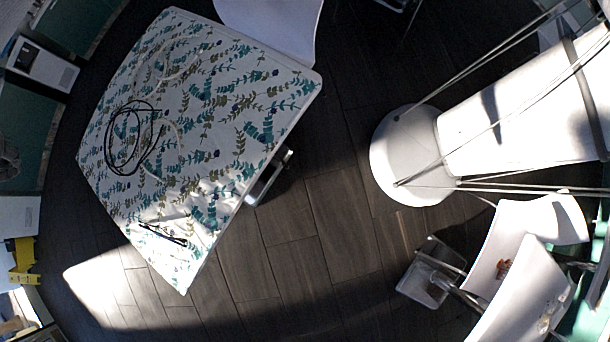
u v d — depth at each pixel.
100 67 1.249
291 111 0.425
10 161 0.121
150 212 0.414
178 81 0.431
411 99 1.208
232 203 0.415
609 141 0.160
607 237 0.406
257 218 1.174
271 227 1.170
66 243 1.155
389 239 1.163
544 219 0.570
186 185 0.417
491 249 0.708
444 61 1.225
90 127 0.428
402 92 1.210
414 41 1.233
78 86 1.245
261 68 0.431
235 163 0.419
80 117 1.223
